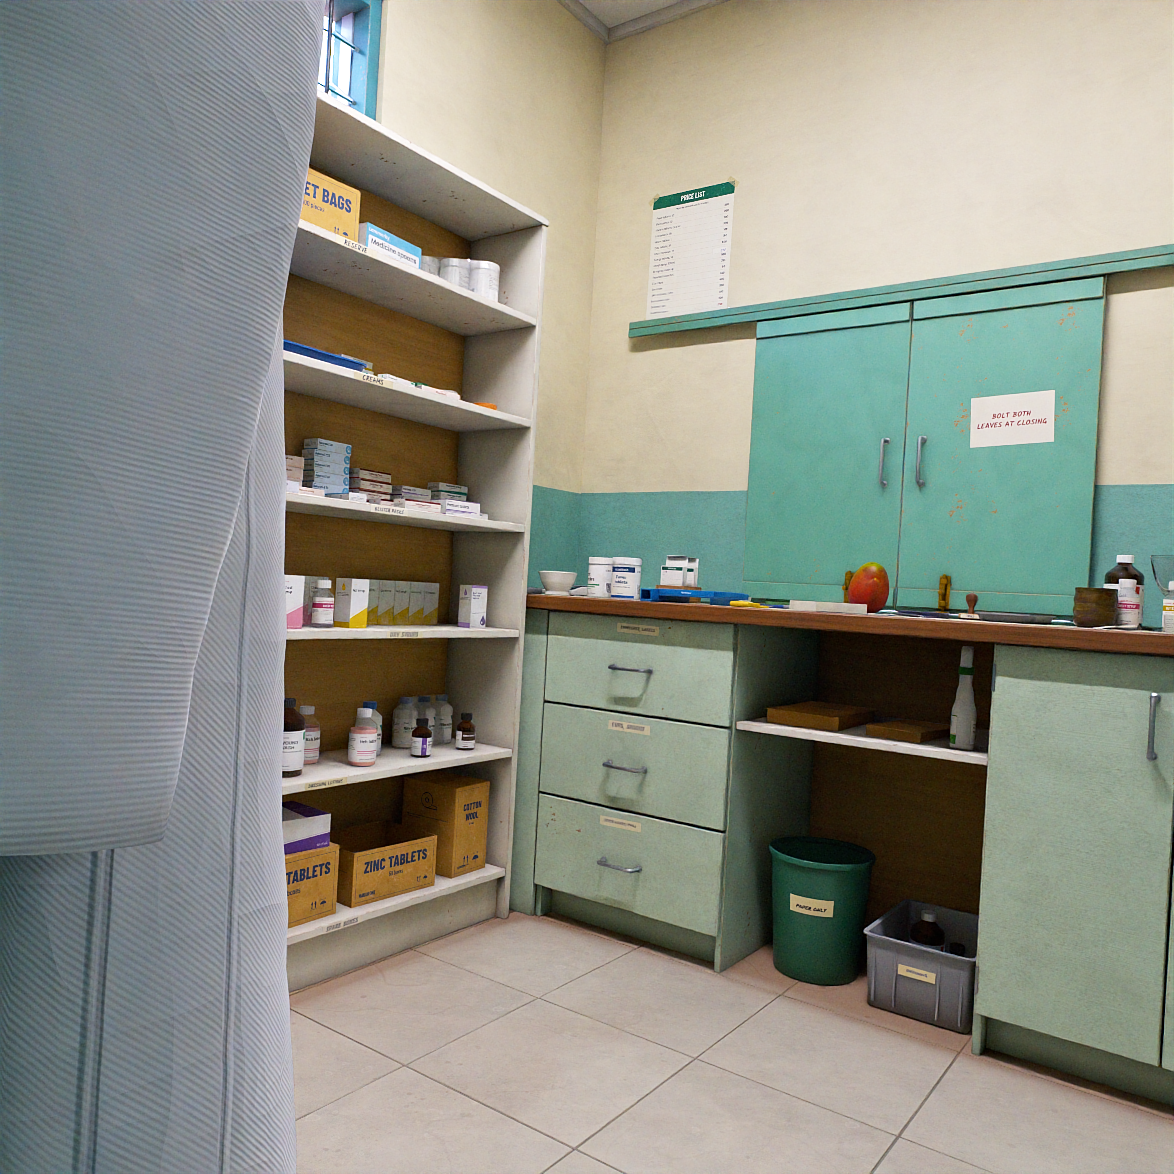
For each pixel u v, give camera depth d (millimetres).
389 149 2198
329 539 2397
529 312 2616
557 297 3111
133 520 235
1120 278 2319
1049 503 2364
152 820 243
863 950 2522
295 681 2333
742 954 2410
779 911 2337
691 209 3042
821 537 2712
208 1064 289
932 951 2078
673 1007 2107
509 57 2868
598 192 3264
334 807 2450
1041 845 1883
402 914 2332
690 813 2352
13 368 216
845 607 2224
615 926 2554
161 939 278
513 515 2627
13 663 214
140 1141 272
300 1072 1743
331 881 2165
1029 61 2458
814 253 2791
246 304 265
